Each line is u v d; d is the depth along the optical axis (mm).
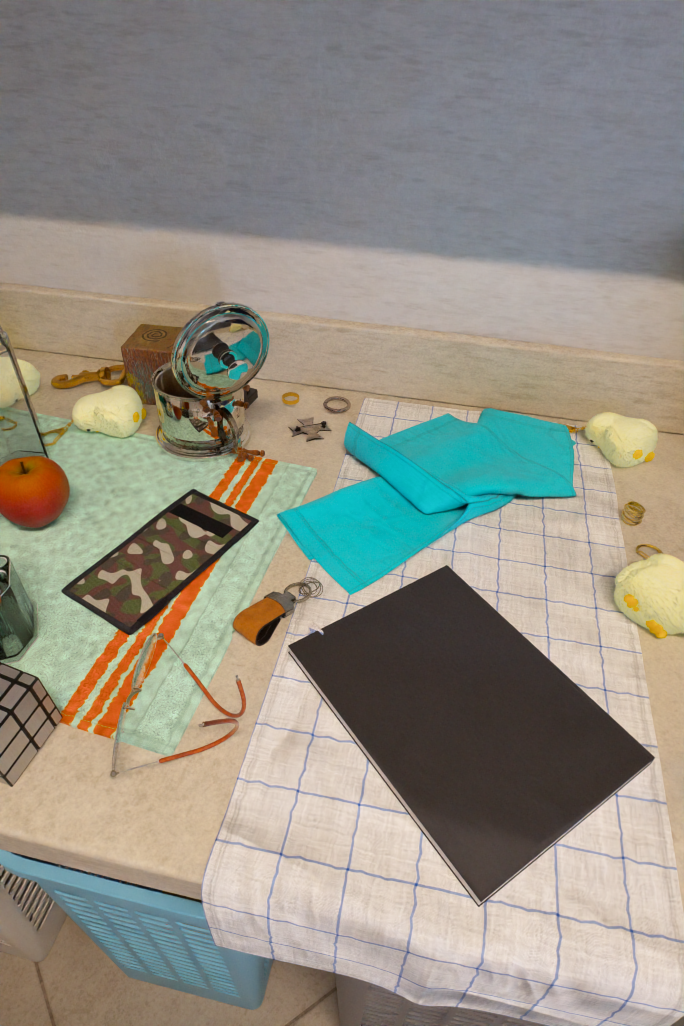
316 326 808
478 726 483
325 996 1109
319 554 623
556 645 554
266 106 679
